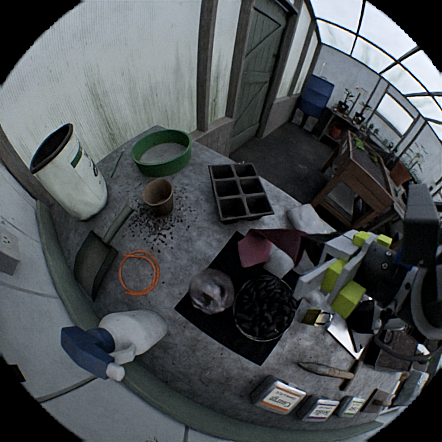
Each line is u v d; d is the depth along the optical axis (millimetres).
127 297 279
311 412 124
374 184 862
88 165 276
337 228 1531
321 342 262
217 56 632
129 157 486
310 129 2635
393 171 1036
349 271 90
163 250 345
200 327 272
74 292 224
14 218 129
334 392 169
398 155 1677
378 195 883
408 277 60
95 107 374
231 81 892
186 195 425
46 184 178
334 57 1333
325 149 2404
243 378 219
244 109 1423
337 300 97
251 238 378
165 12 192
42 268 181
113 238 339
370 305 246
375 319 202
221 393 195
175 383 197
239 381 215
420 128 872
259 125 1979
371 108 1502
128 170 453
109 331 123
